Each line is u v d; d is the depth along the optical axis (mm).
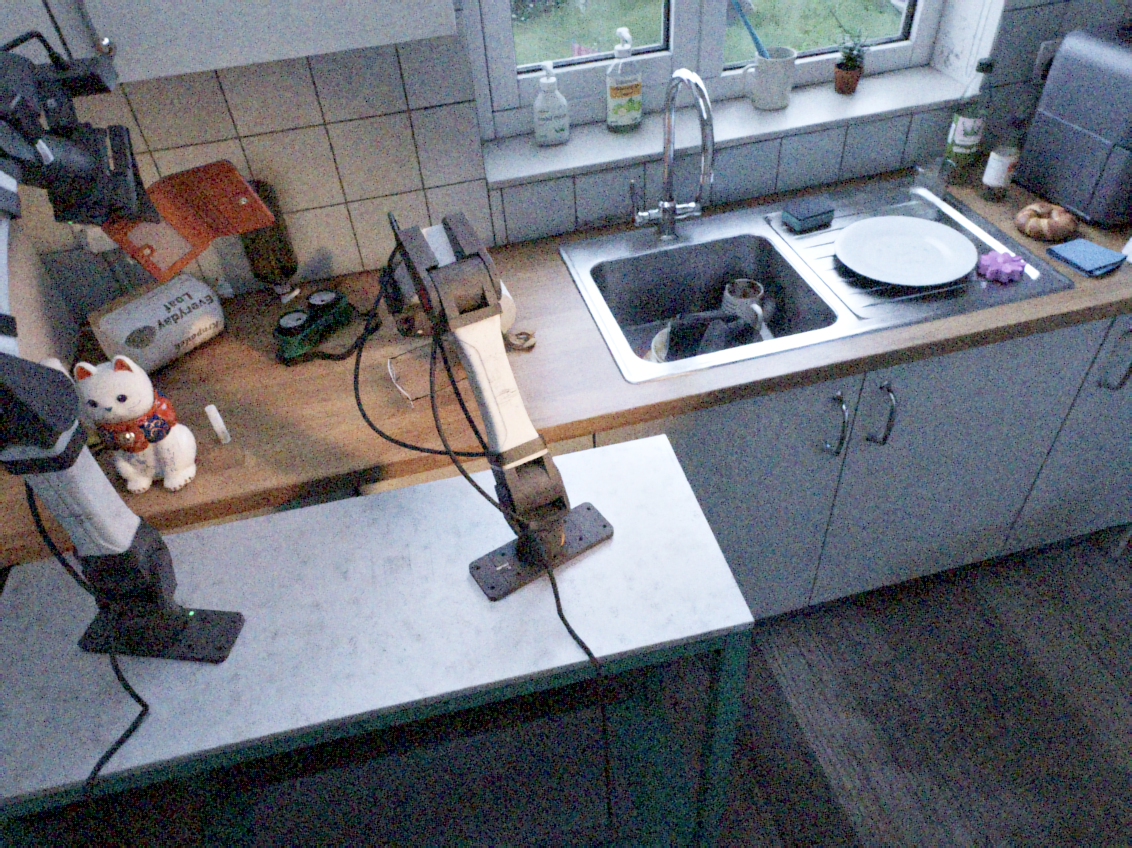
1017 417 1619
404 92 1467
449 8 1110
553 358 1418
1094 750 1765
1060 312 1416
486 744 1600
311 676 985
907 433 1564
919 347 1381
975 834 1656
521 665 977
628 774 1640
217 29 1059
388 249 1656
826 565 1803
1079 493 1870
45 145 841
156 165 1444
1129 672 1892
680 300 1747
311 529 1162
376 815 1513
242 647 1023
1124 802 1684
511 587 1050
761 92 1751
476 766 1569
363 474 1254
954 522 1819
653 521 1129
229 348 1506
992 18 1687
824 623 2039
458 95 1491
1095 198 1573
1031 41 1716
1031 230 1585
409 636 1018
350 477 1252
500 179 1612
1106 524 1998
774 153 1735
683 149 1667
